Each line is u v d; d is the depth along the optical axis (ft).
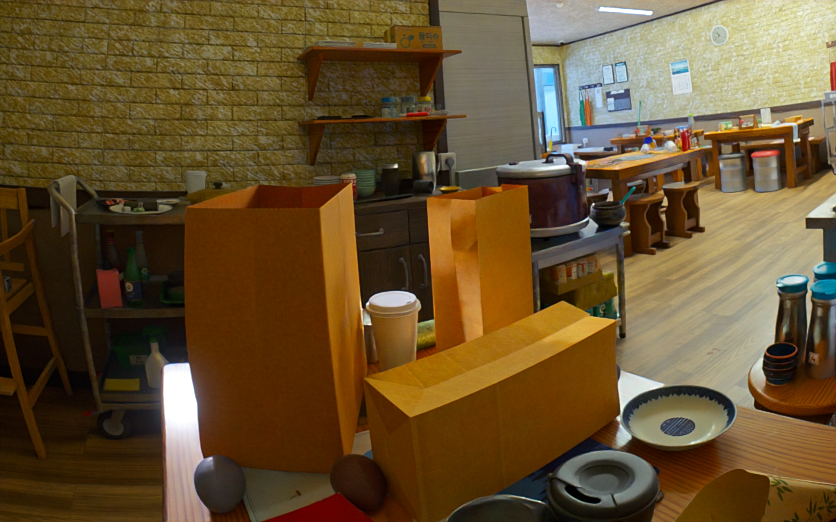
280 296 1.550
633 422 1.470
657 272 9.046
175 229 5.643
